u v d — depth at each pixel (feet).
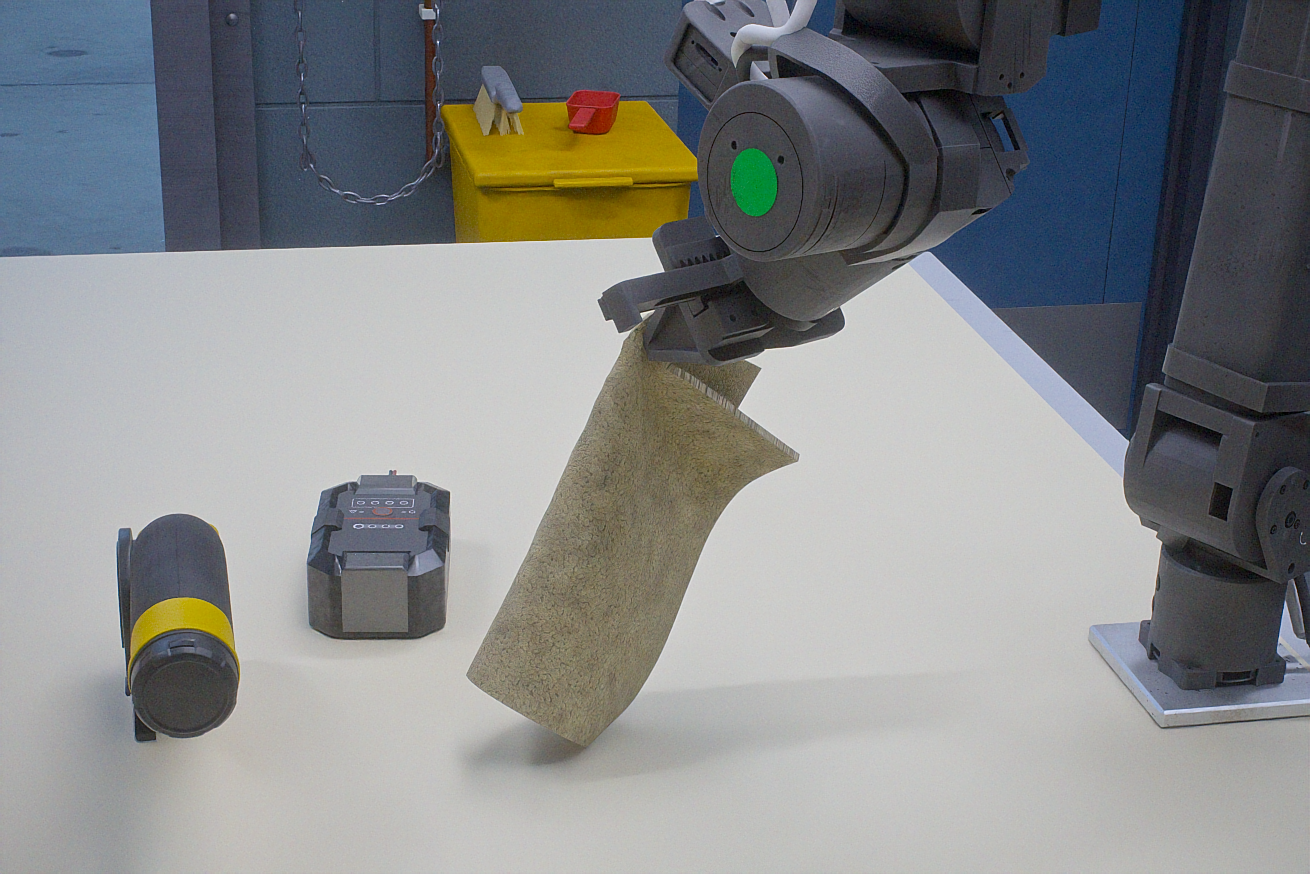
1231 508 3.103
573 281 5.180
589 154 8.874
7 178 16.237
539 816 2.978
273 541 3.772
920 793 3.066
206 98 9.245
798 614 3.576
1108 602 3.656
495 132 9.161
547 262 5.313
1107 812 3.036
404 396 4.439
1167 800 3.071
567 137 9.122
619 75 9.851
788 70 2.484
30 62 19.849
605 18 9.732
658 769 3.104
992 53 2.391
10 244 14.725
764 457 3.158
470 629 3.488
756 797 3.042
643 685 3.334
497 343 4.756
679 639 3.480
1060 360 11.701
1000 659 3.452
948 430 4.363
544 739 3.172
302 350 4.674
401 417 4.331
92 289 5.007
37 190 15.965
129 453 4.115
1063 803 3.054
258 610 3.526
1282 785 3.119
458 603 3.573
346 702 3.254
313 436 4.224
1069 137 11.196
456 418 4.336
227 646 2.571
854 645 3.480
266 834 2.914
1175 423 3.206
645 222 8.842
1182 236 11.342
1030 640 3.517
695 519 3.214
